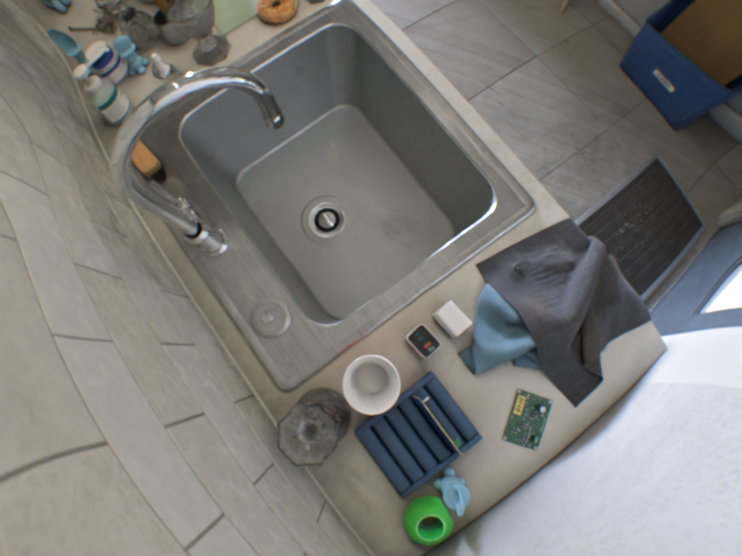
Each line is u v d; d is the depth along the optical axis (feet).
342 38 2.763
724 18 4.897
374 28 2.626
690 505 1.128
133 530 0.774
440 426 1.939
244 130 2.999
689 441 1.333
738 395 1.373
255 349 2.265
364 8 2.676
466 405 2.195
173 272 2.358
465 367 2.232
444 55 5.912
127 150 1.334
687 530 1.082
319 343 2.267
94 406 0.988
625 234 5.335
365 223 3.251
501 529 1.817
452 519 2.087
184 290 2.326
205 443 1.424
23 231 1.104
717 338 1.778
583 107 5.713
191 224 2.022
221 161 3.073
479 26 6.001
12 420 0.694
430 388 2.143
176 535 0.903
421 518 1.908
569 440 2.145
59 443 0.755
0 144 1.264
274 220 3.274
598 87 5.777
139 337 1.501
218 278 2.350
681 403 1.592
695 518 1.096
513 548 1.578
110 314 1.407
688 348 1.976
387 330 2.279
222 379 1.963
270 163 3.365
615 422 1.985
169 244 2.403
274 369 2.244
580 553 1.230
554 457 2.140
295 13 2.660
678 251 5.271
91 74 2.671
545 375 2.213
